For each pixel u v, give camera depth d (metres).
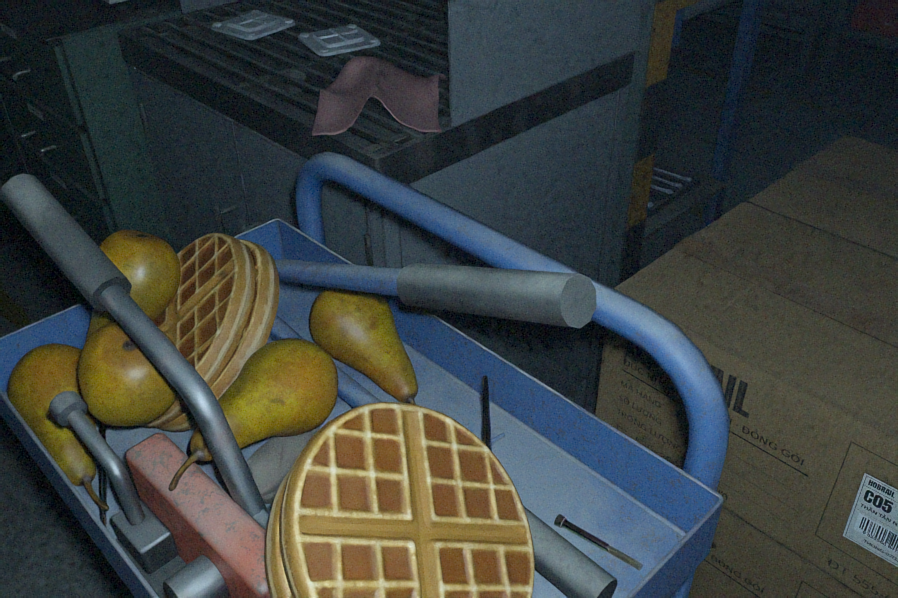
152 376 0.560
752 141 3.043
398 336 0.734
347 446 0.501
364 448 0.506
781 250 1.190
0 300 2.296
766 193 1.327
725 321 1.056
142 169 1.755
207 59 1.425
